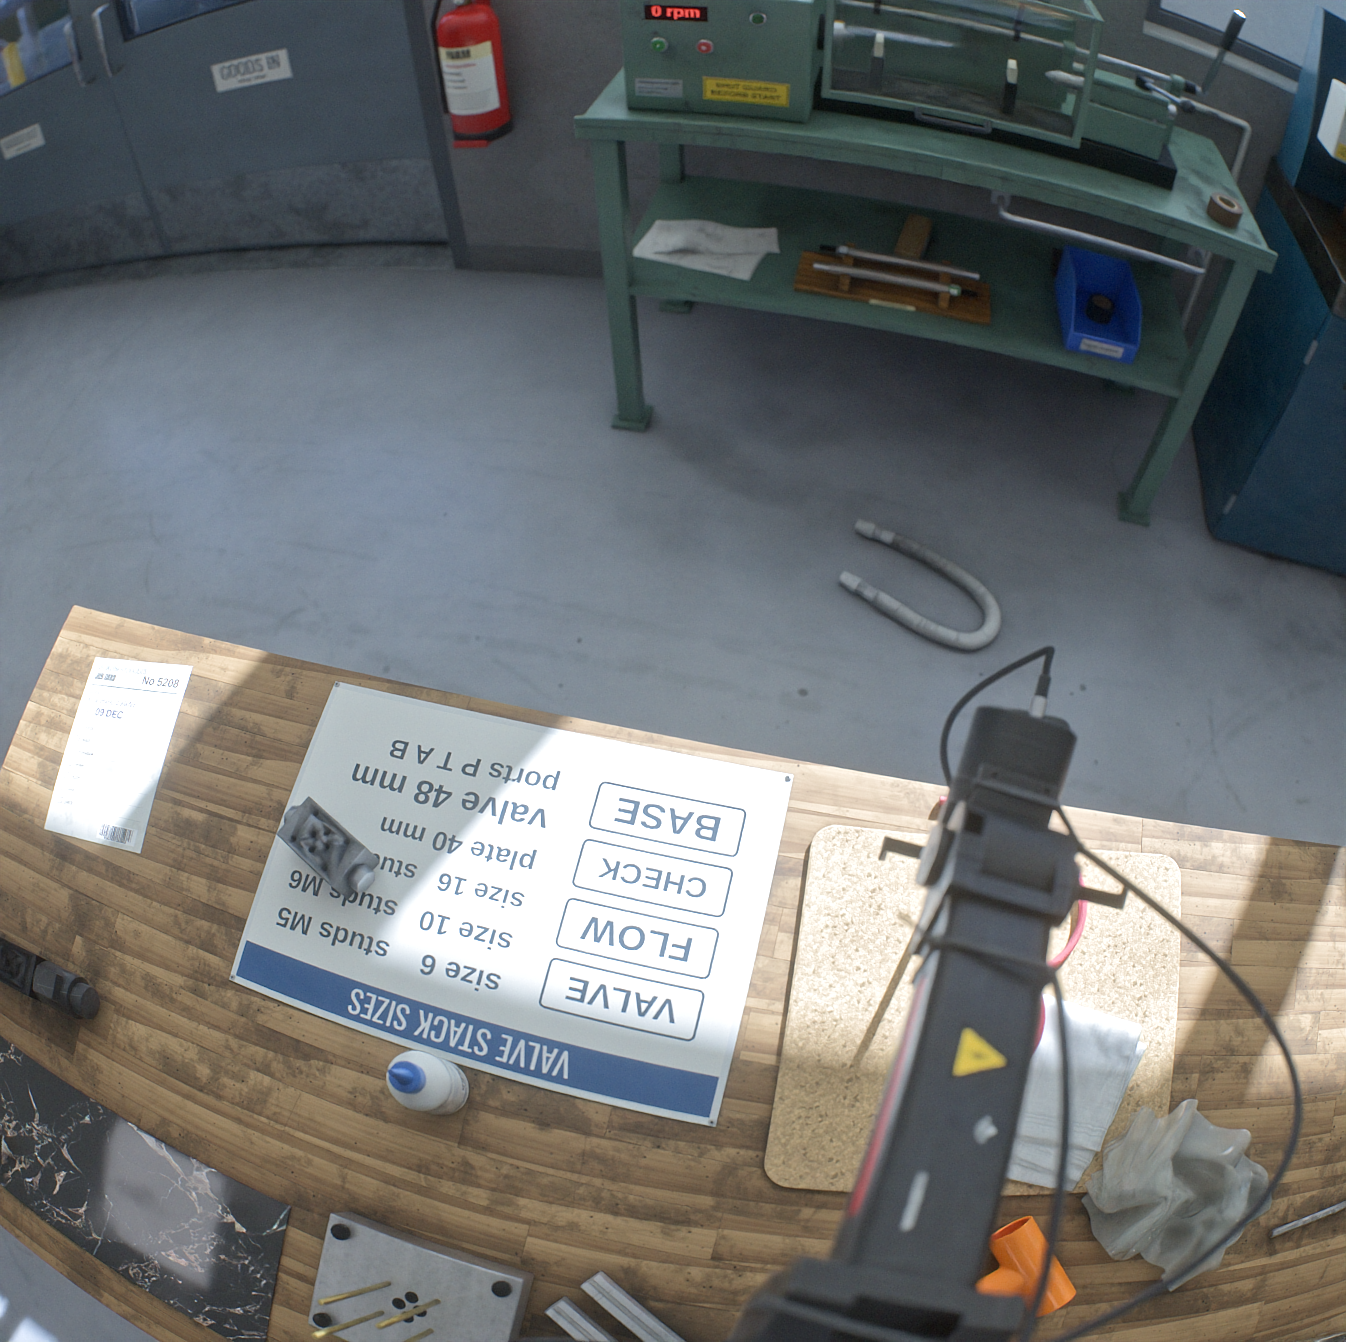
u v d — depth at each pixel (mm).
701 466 2118
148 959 722
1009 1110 311
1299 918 722
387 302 2479
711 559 1988
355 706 853
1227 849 764
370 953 735
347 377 2319
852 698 1821
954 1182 286
